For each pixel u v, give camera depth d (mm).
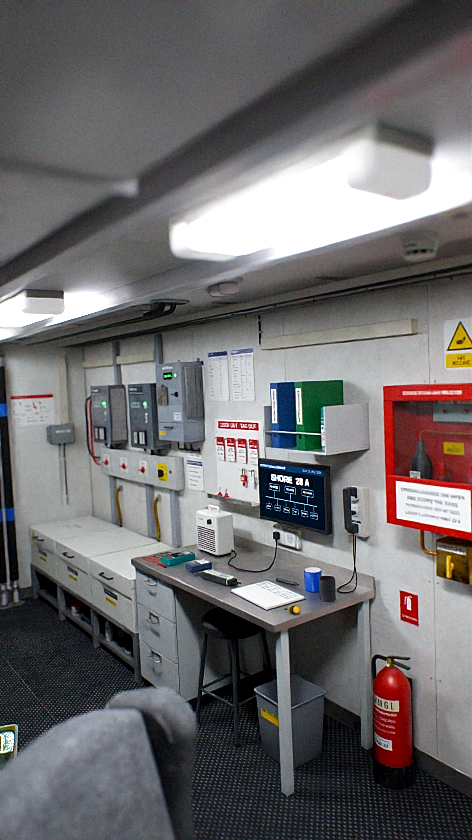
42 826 1158
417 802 2525
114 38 547
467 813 2448
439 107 957
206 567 3280
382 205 1166
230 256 1565
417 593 2686
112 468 5020
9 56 569
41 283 2374
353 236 1463
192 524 4196
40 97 652
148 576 3434
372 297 2766
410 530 2691
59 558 4638
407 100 927
